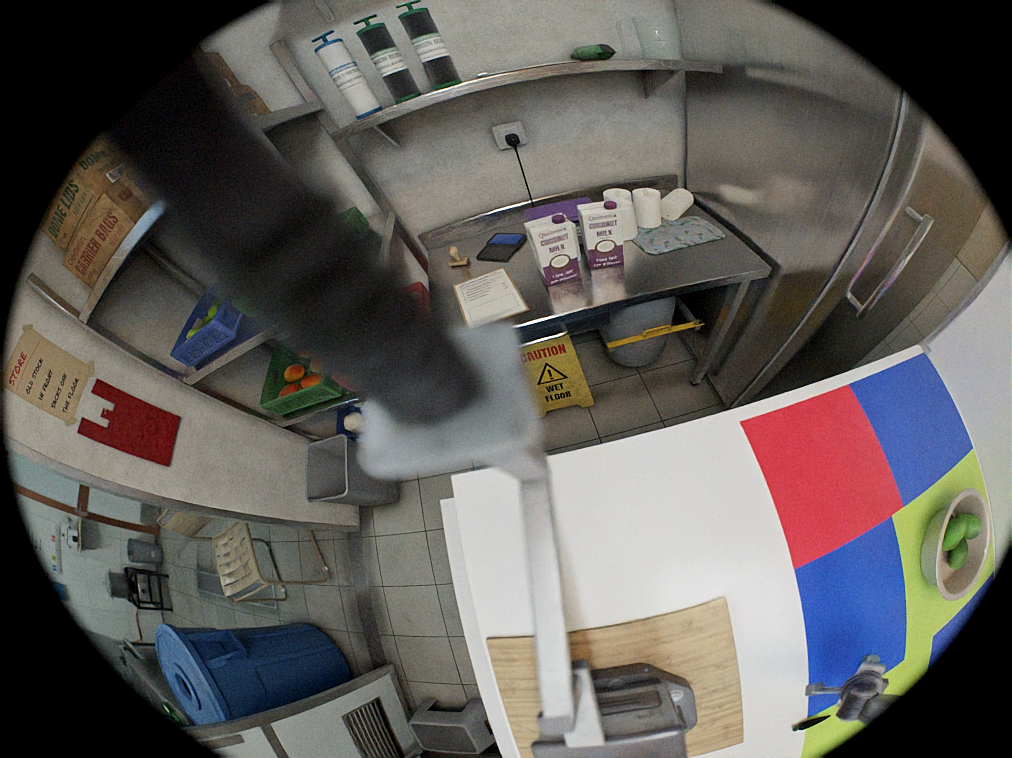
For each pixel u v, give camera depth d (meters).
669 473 0.506
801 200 0.468
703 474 0.489
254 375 1.137
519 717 0.321
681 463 0.509
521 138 0.704
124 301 0.532
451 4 0.269
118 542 1.332
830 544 0.356
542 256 0.705
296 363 1.271
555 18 0.341
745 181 0.607
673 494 0.487
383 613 1.213
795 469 0.442
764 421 0.500
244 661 0.623
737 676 0.281
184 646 0.459
